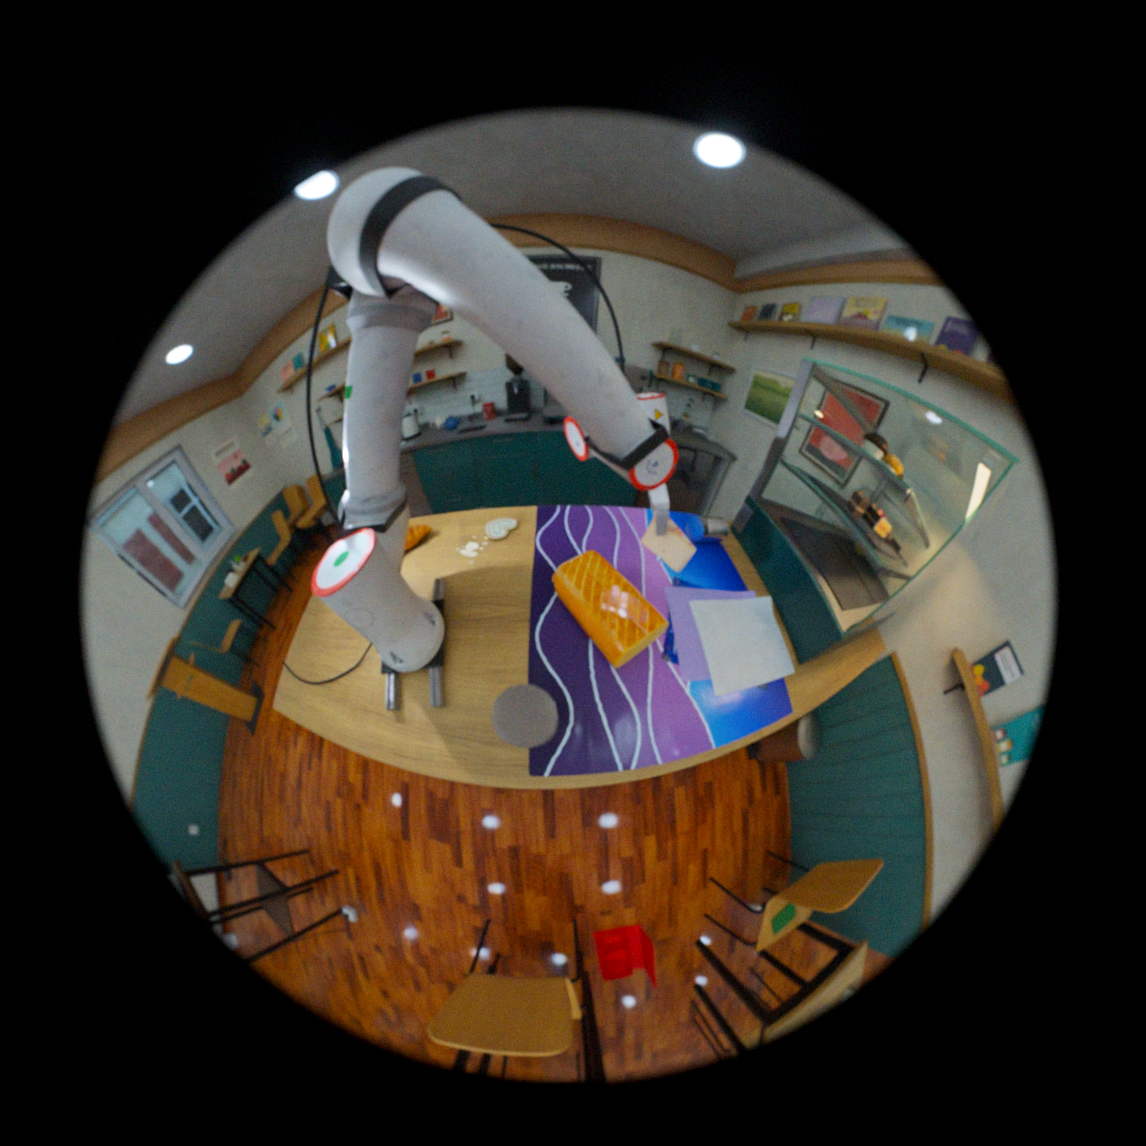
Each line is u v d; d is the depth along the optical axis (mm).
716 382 1261
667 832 726
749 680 362
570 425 303
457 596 460
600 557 451
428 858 545
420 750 278
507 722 233
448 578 487
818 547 411
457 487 1623
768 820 626
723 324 748
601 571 430
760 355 689
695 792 853
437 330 827
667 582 502
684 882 494
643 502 1815
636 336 1034
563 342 113
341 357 638
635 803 851
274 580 1420
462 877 513
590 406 177
